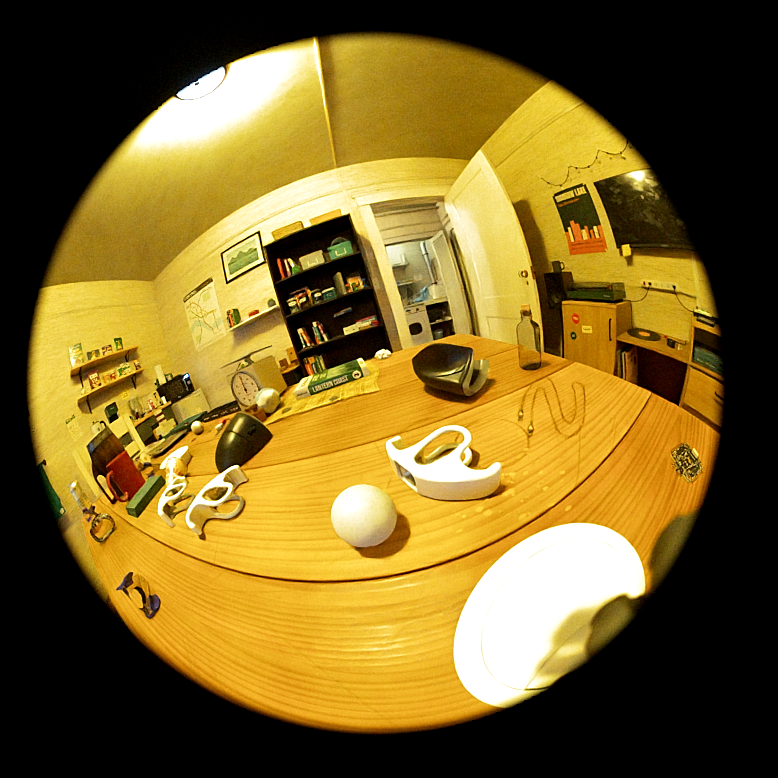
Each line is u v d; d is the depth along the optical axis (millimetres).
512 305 1349
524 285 1110
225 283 1618
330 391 449
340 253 1393
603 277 702
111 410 641
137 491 173
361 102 433
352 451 217
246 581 77
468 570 70
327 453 229
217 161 539
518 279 1157
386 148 1097
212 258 1490
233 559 95
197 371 1882
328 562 97
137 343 1201
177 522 127
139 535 81
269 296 1733
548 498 86
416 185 1407
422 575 77
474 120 546
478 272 1663
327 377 481
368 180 1396
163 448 375
